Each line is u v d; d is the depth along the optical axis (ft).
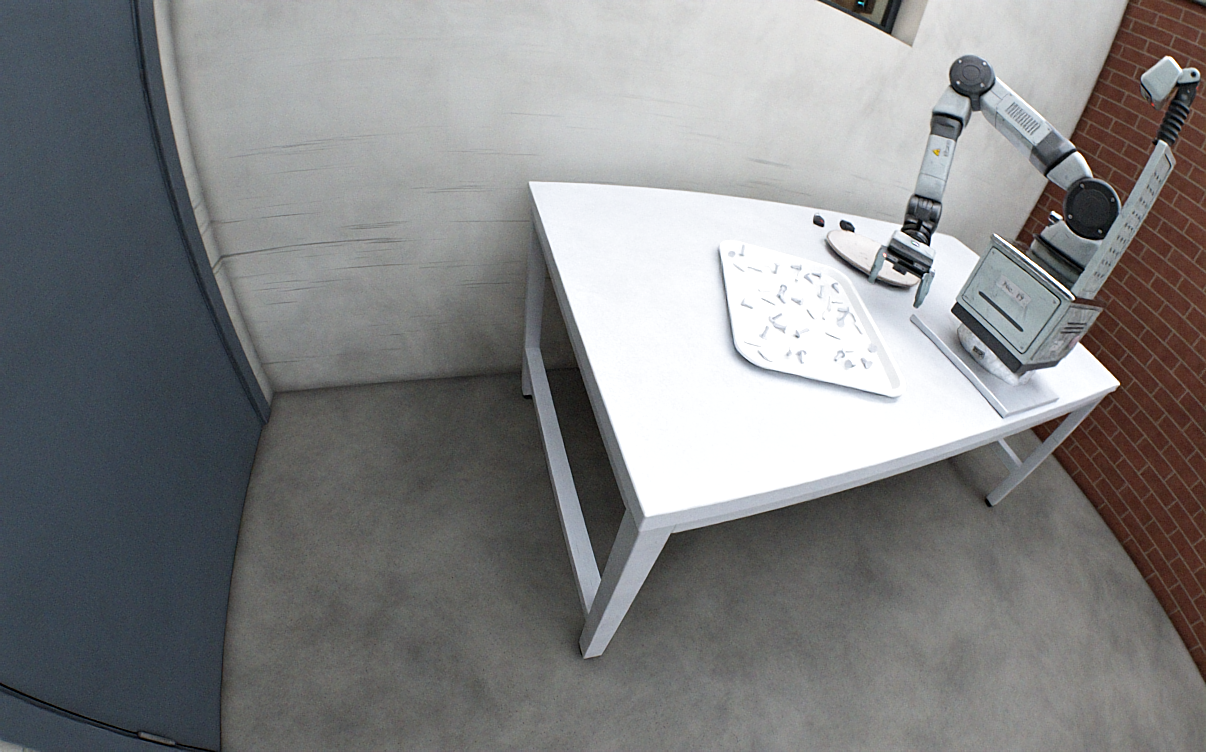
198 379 2.673
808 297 2.780
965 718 2.895
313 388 4.329
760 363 2.069
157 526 1.944
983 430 2.156
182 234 2.392
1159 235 3.936
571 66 3.060
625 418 1.749
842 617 3.594
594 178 3.810
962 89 2.272
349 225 3.349
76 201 1.279
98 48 1.129
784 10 3.083
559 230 2.813
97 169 1.398
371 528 3.425
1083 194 1.858
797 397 2.038
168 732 1.432
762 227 3.557
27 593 0.834
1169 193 3.644
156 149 1.923
